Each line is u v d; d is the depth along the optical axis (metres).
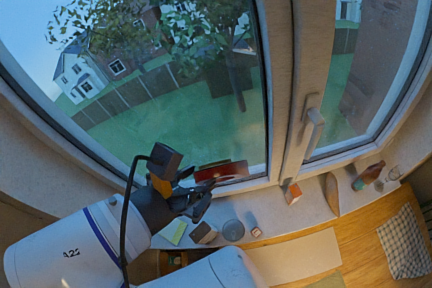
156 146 0.214
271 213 0.562
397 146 0.394
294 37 0.168
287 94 0.259
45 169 0.271
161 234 0.623
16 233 0.301
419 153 0.277
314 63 0.185
